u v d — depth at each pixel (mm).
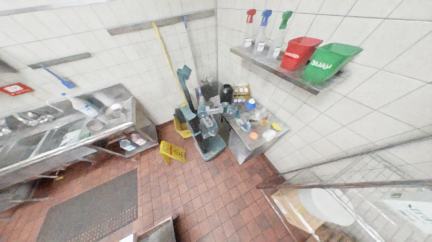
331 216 664
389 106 479
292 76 618
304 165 1045
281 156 1304
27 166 1040
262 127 1055
